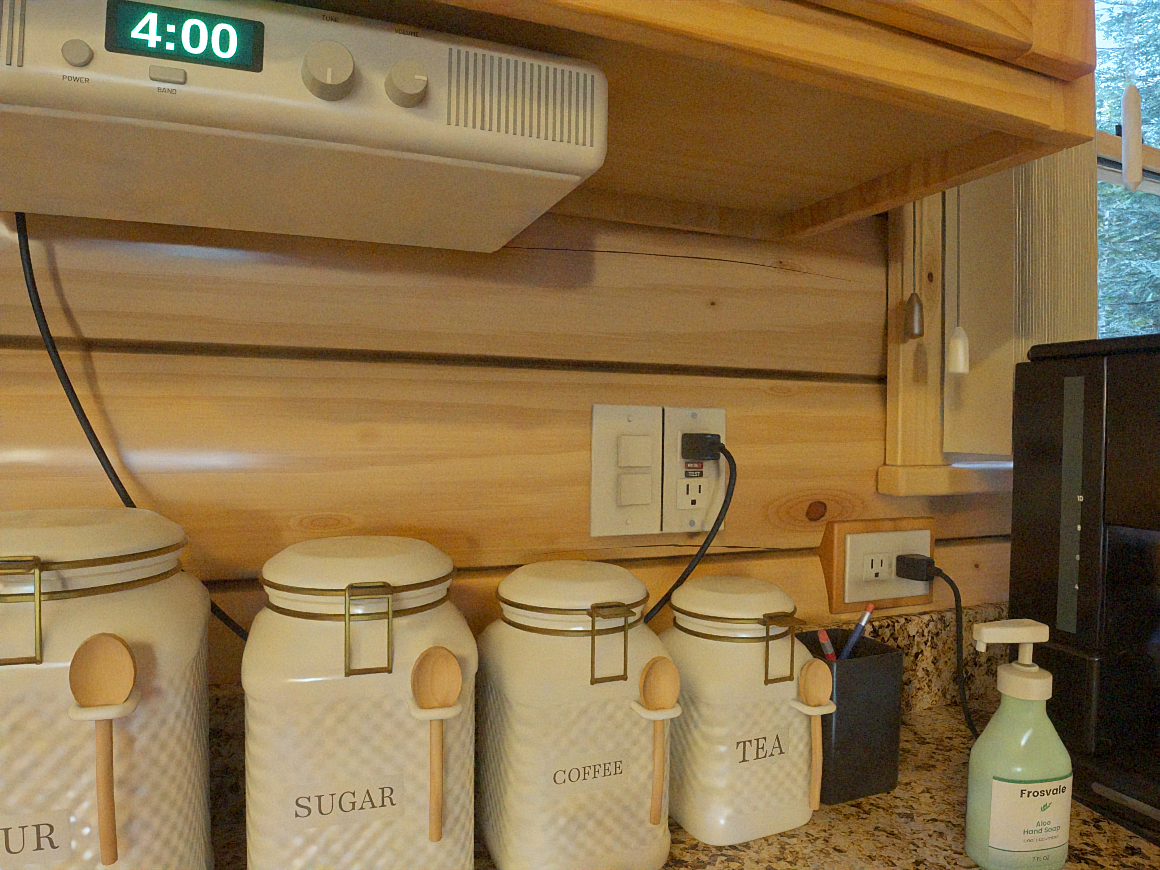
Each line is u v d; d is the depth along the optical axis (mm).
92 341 525
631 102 451
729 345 703
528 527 628
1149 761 536
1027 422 598
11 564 309
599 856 452
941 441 757
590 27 324
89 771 325
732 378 714
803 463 722
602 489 635
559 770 441
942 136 489
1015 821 458
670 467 659
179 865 350
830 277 732
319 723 379
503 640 475
